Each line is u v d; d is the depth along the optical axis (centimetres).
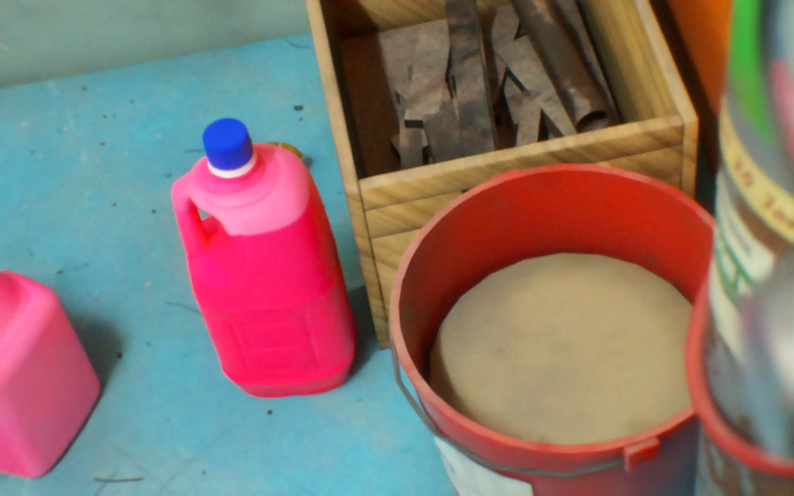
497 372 111.9
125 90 158.5
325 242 118.4
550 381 111.1
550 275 117.0
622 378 110.5
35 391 123.8
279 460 128.1
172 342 137.2
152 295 140.9
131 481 128.6
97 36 157.2
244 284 117.7
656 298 114.5
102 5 154.0
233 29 158.9
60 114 157.5
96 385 133.1
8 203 150.4
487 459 101.6
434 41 144.3
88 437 131.9
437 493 124.4
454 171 117.0
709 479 74.0
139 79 159.3
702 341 70.1
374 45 149.4
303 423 130.1
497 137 139.8
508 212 115.4
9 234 147.8
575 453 98.0
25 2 152.4
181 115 155.2
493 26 144.6
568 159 118.2
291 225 113.6
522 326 114.3
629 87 136.1
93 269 143.8
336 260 122.3
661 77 121.8
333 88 124.1
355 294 138.2
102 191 149.9
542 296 115.6
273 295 119.0
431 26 150.1
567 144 117.2
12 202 150.5
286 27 159.7
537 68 140.3
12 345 120.5
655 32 123.7
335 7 148.3
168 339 137.5
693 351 69.9
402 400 130.4
